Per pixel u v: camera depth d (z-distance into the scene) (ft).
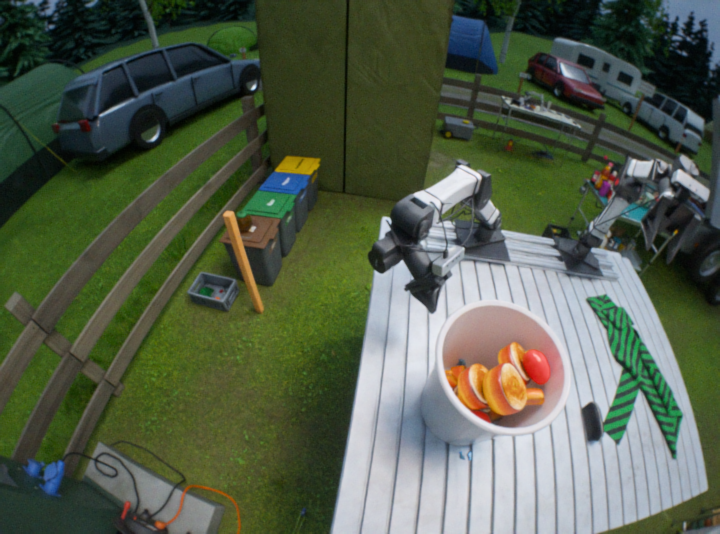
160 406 4.588
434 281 2.017
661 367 2.228
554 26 133.258
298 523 3.480
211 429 4.433
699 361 4.877
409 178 8.433
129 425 4.218
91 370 3.883
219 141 6.670
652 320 2.704
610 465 1.648
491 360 2.213
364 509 1.650
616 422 1.906
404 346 2.580
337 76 6.681
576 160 13.202
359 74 6.543
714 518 1.495
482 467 1.823
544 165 12.146
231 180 9.733
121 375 4.569
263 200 6.716
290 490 3.850
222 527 3.288
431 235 3.485
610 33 35.196
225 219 4.350
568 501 1.521
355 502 1.680
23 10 19.574
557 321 2.748
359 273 7.079
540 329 1.750
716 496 2.224
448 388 1.458
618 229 6.718
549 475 1.704
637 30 31.126
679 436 1.632
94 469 3.121
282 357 5.526
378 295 2.966
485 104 12.915
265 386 5.094
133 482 3.137
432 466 1.857
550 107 11.925
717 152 4.235
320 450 4.349
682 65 87.746
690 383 4.496
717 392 4.073
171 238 5.736
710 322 5.768
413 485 1.763
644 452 1.641
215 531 3.139
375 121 7.419
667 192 1.386
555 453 1.824
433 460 1.889
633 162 2.072
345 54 6.207
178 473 3.797
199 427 4.428
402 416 2.144
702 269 5.693
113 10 126.746
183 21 131.830
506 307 1.851
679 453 1.509
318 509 3.612
